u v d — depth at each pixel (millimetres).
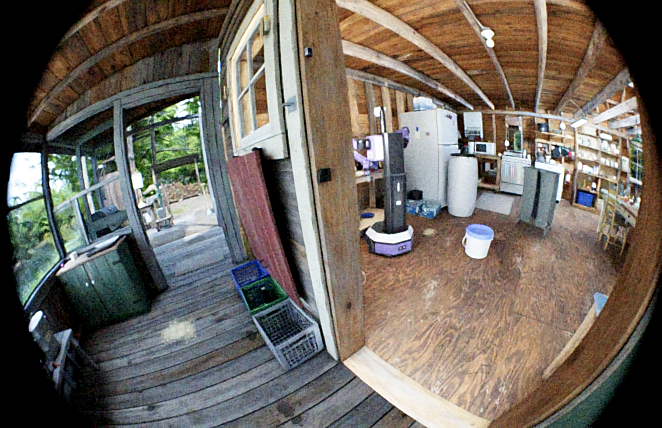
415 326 1168
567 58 563
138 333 991
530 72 1346
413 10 925
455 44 1359
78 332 518
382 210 2963
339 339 908
